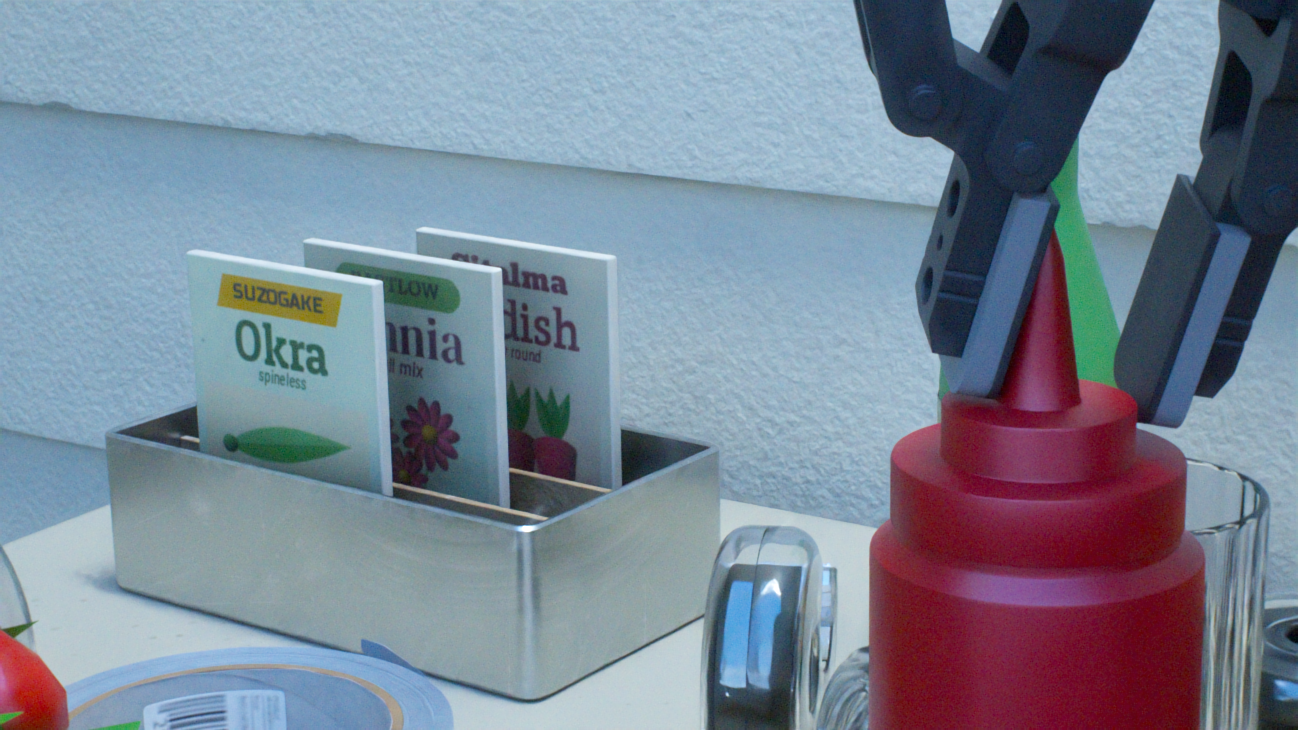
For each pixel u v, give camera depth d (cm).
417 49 100.2
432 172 101.9
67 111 112.3
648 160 95.2
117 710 66.1
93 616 83.9
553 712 75.6
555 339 82.7
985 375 41.8
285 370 81.1
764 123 92.2
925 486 41.6
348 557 79.1
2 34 112.5
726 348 95.8
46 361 116.0
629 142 95.5
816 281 93.1
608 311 81.1
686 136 94.1
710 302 95.8
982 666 41.2
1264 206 40.4
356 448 80.0
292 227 106.5
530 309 83.0
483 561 75.7
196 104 107.1
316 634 80.7
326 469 81.0
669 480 79.8
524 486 82.9
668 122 94.4
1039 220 40.6
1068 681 41.0
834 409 93.7
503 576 75.4
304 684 67.2
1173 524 41.8
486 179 100.5
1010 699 41.2
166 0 106.9
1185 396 42.3
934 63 39.0
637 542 78.9
